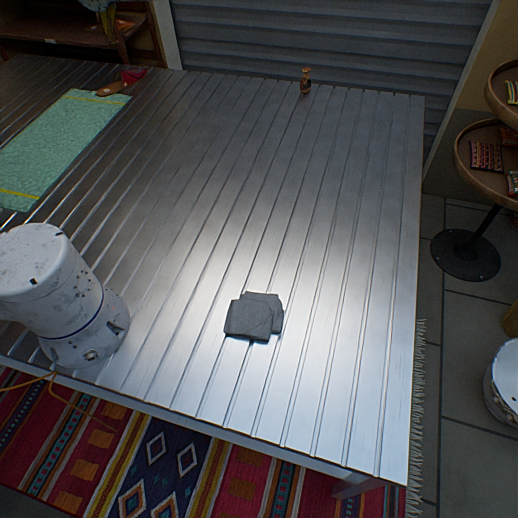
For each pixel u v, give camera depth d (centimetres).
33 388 153.2
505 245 187.2
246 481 129.5
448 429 136.9
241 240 99.1
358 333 80.1
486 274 176.3
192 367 77.2
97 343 75.8
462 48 167.1
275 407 71.6
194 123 131.8
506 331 158.2
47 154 124.3
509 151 144.0
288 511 123.6
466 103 166.0
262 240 98.8
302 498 125.6
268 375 76.7
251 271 92.8
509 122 112.8
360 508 123.2
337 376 74.7
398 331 79.9
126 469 133.4
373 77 190.8
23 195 112.2
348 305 84.4
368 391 72.5
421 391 145.7
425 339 158.8
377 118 128.4
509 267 179.0
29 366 135.5
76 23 180.6
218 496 127.1
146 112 137.9
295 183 110.0
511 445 132.8
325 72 196.7
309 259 92.8
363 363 76.0
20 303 59.2
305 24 180.3
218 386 74.6
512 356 138.7
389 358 76.5
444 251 185.2
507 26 139.7
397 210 101.5
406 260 91.2
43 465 135.5
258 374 75.7
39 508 127.9
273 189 108.9
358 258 92.3
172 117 134.9
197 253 95.6
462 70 175.0
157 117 135.4
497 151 141.0
